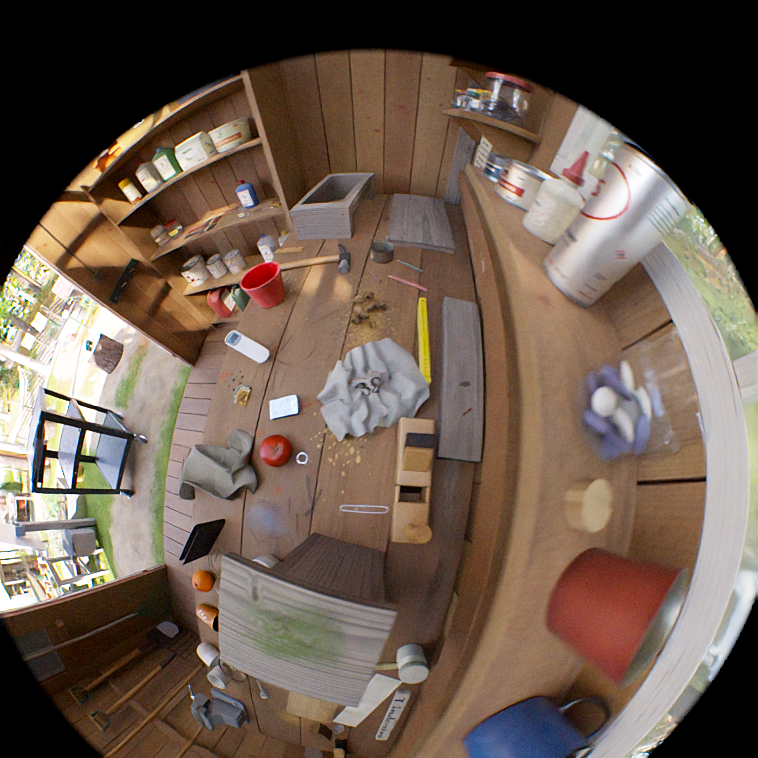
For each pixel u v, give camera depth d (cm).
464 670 23.5
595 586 7.0
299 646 18.1
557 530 10.0
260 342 49.5
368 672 17.8
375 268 51.9
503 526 26.0
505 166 9.2
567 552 9.8
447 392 44.0
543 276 12.0
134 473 134.7
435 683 27.0
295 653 18.0
